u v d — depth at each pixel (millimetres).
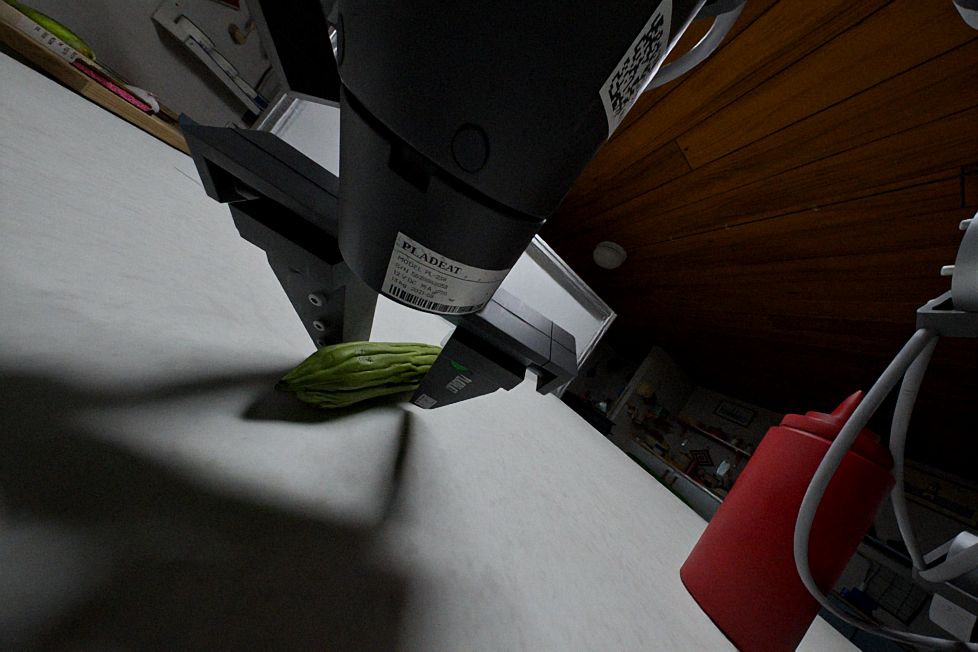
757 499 162
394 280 56
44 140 162
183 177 326
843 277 887
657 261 1425
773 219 862
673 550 223
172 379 73
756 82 616
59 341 63
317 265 72
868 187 655
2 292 65
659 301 1789
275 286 188
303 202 67
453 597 68
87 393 57
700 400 2753
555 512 147
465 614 66
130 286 95
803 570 128
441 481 108
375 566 63
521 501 134
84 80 418
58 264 84
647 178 1017
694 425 2537
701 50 67
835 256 844
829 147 636
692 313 1665
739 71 618
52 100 261
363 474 85
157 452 56
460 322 83
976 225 101
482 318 77
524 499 138
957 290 106
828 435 155
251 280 170
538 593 87
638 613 112
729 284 1243
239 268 176
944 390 1028
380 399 137
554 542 120
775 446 171
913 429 1338
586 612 93
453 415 182
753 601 142
